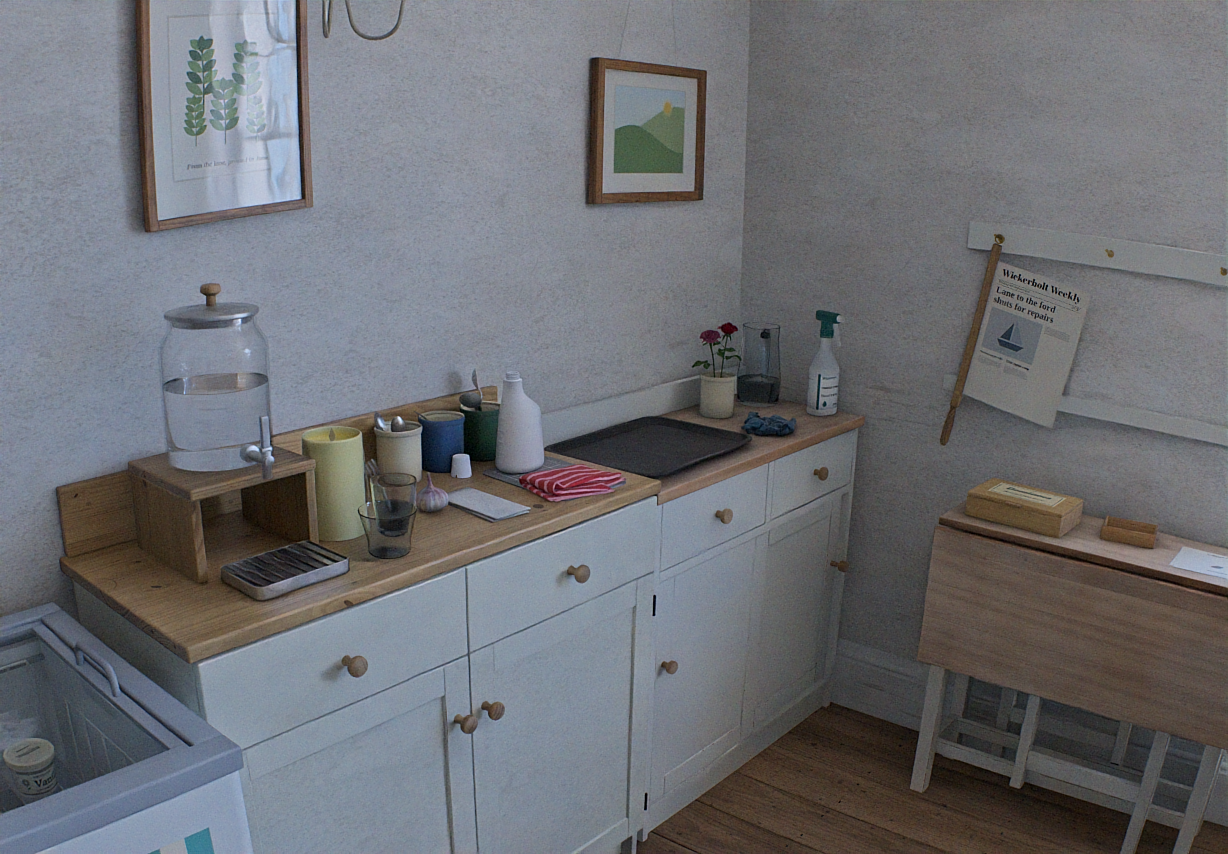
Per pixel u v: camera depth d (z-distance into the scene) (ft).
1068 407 8.052
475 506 6.304
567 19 7.479
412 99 6.592
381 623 5.317
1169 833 7.723
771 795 8.579
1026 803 8.325
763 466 8.141
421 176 6.796
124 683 4.347
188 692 4.626
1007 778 8.716
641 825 7.624
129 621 4.819
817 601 9.516
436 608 5.599
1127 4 7.056
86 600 5.265
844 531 9.508
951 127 8.255
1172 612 6.819
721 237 9.505
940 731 8.663
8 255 4.783
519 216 7.555
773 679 9.175
